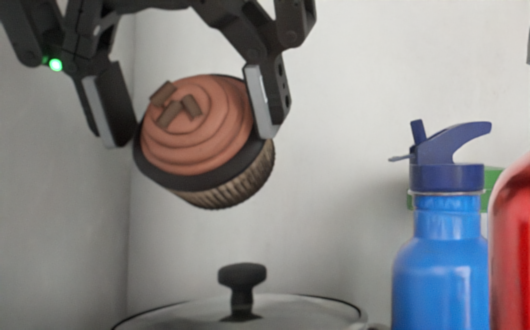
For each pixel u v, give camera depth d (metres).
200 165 0.332
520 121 0.679
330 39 0.662
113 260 0.587
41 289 0.459
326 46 0.661
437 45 0.675
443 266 0.437
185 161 0.329
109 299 0.579
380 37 0.668
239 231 0.637
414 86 0.669
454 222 0.452
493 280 0.192
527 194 0.181
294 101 0.653
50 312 0.472
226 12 0.304
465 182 0.454
